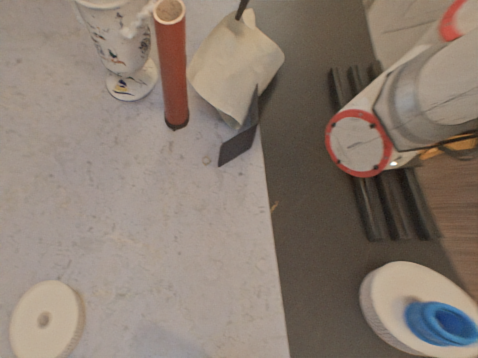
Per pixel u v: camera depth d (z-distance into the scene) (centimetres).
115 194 70.7
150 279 62.7
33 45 90.5
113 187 71.4
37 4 96.7
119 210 69.1
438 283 55.5
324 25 85.9
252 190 68.8
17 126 79.9
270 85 79.7
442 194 154.4
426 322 50.1
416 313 51.2
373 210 63.2
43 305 58.3
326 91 77.7
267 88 79.4
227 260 63.2
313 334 57.2
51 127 79.1
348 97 76.6
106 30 62.8
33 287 59.6
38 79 85.6
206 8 91.9
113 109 80.1
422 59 42.9
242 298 60.2
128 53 68.4
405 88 42.5
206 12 91.2
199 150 73.7
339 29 84.9
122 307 61.1
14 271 65.4
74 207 70.1
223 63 68.8
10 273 65.3
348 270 61.1
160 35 54.9
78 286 63.2
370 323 56.8
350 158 52.8
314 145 72.2
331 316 58.1
